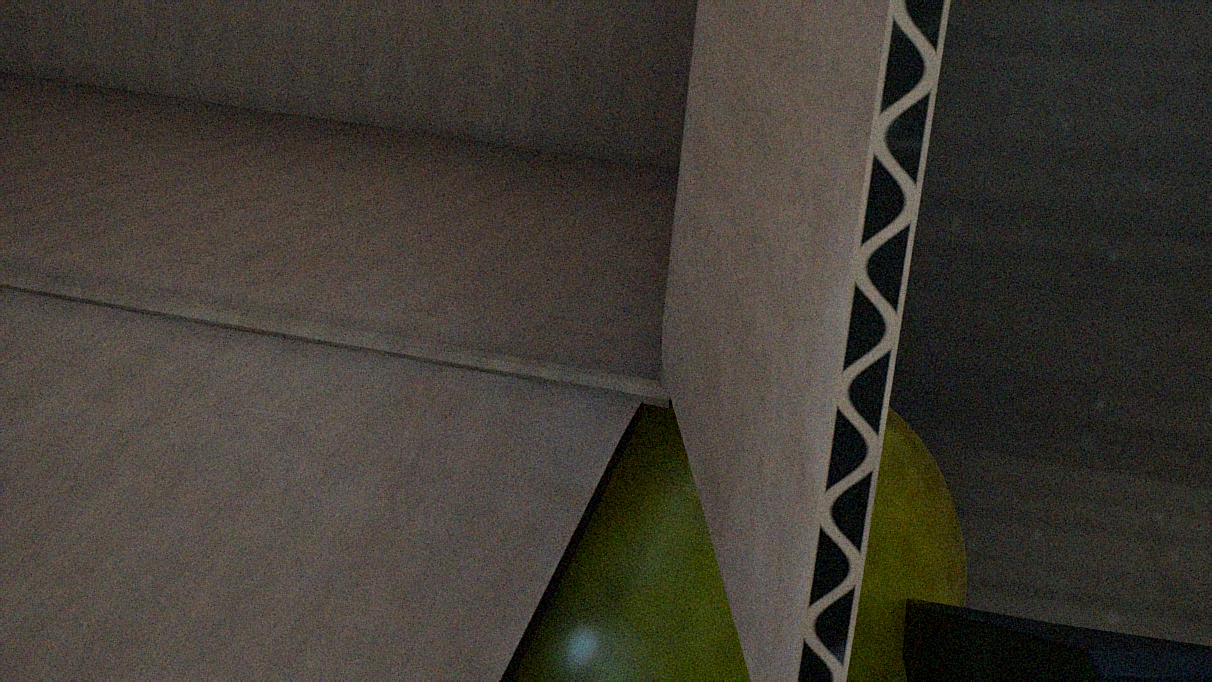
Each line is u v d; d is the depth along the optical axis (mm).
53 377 194
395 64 345
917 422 342
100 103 341
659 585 248
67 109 330
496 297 231
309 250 245
